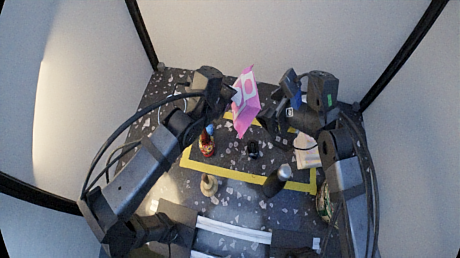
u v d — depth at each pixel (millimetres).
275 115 416
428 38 388
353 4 497
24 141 279
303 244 584
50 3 298
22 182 263
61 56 386
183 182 737
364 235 209
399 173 526
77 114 492
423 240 328
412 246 369
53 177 391
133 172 279
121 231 242
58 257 512
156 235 405
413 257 349
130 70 788
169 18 740
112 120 702
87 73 516
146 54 905
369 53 622
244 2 624
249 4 626
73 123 476
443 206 281
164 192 716
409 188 454
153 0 669
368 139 794
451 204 252
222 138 825
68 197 456
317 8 563
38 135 330
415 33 439
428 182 365
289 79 354
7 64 204
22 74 256
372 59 638
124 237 255
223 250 623
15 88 239
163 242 512
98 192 244
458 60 258
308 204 691
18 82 246
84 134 536
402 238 429
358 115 877
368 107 822
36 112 318
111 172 720
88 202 228
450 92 298
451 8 259
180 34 809
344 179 250
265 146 807
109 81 649
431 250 283
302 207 687
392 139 601
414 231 380
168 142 318
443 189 295
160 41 865
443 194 291
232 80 970
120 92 736
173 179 742
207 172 757
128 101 810
